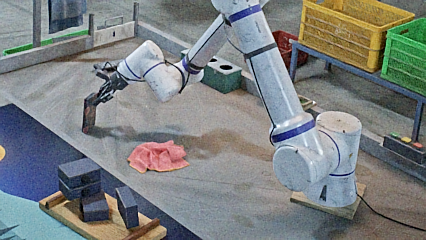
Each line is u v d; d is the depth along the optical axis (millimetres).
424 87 4669
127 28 4165
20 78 3657
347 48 5040
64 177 2656
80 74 3735
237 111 3477
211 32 3012
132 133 3242
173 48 4008
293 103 2667
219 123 3365
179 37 6114
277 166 2677
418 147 2997
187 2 6875
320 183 2811
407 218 2794
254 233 2660
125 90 3605
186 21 6442
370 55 4918
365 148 3210
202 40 3057
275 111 2668
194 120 3377
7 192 2793
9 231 2588
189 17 6531
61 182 2672
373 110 5146
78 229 2589
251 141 3238
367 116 5062
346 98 5288
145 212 2730
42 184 2853
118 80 3163
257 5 2715
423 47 4623
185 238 2608
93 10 6552
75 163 2706
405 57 4733
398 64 4776
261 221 2726
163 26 6309
